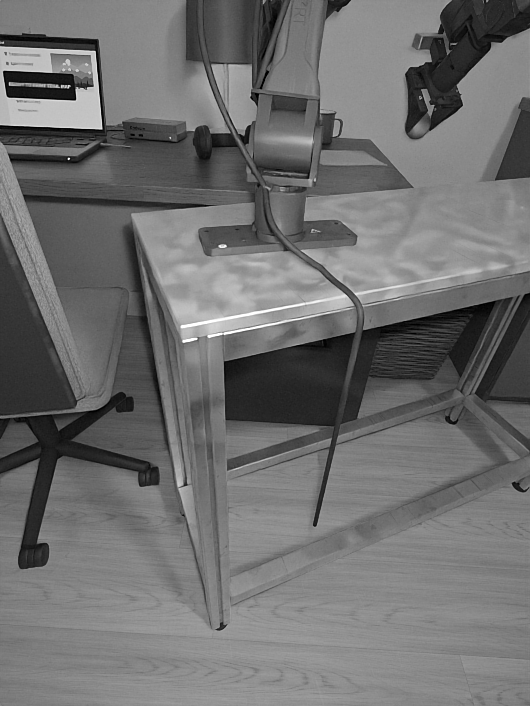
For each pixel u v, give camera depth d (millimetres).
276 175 479
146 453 1184
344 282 435
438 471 1174
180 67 1218
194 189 792
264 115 439
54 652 795
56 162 907
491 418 1163
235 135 421
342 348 1053
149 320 664
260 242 488
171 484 1105
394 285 434
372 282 437
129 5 1134
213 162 966
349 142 1239
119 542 972
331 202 657
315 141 446
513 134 1264
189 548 968
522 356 1215
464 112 1256
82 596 876
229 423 1290
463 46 785
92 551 953
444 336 1349
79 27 1170
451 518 1057
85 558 940
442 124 1279
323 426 1295
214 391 418
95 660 787
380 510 1067
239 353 404
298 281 432
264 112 438
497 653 822
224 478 518
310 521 1035
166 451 1193
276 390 1157
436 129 1288
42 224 1543
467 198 706
